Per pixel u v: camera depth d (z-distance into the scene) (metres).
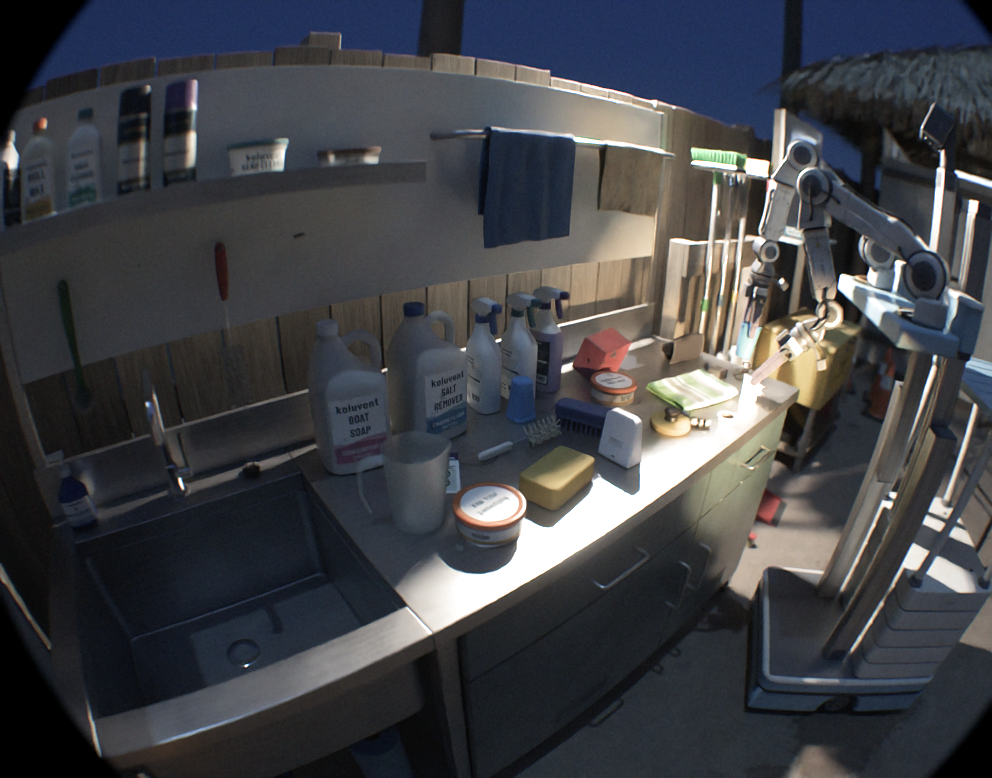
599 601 1.009
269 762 0.585
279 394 1.218
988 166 4.114
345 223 1.036
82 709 0.366
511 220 1.181
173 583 0.840
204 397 1.074
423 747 1.084
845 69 3.357
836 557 1.441
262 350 1.153
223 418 0.962
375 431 1.014
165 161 0.650
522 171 1.158
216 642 0.845
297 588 1.047
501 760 1.022
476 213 1.257
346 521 0.879
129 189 0.604
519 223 1.203
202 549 0.879
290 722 0.597
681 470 1.086
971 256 0.817
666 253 2.171
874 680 1.113
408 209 1.128
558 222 1.282
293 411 1.078
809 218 1.018
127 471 0.821
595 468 1.089
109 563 0.722
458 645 0.806
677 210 2.136
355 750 0.834
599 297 1.948
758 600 1.607
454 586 0.756
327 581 1.085
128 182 0.599
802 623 1.405
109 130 0.614
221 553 0.913
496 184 1.116
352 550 0.856
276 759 0.594
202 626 0.874
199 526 0.865
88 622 0.555
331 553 0.996
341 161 0.853
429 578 0.768
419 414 1.104
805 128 2.429
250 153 0.724
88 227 0.535
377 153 0.905
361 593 0.900
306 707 0.538
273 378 1.194
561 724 1.172
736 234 2.584
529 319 1.273
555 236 1.293
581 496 0.995
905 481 1.059
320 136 0.926
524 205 1.200
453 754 0.895
